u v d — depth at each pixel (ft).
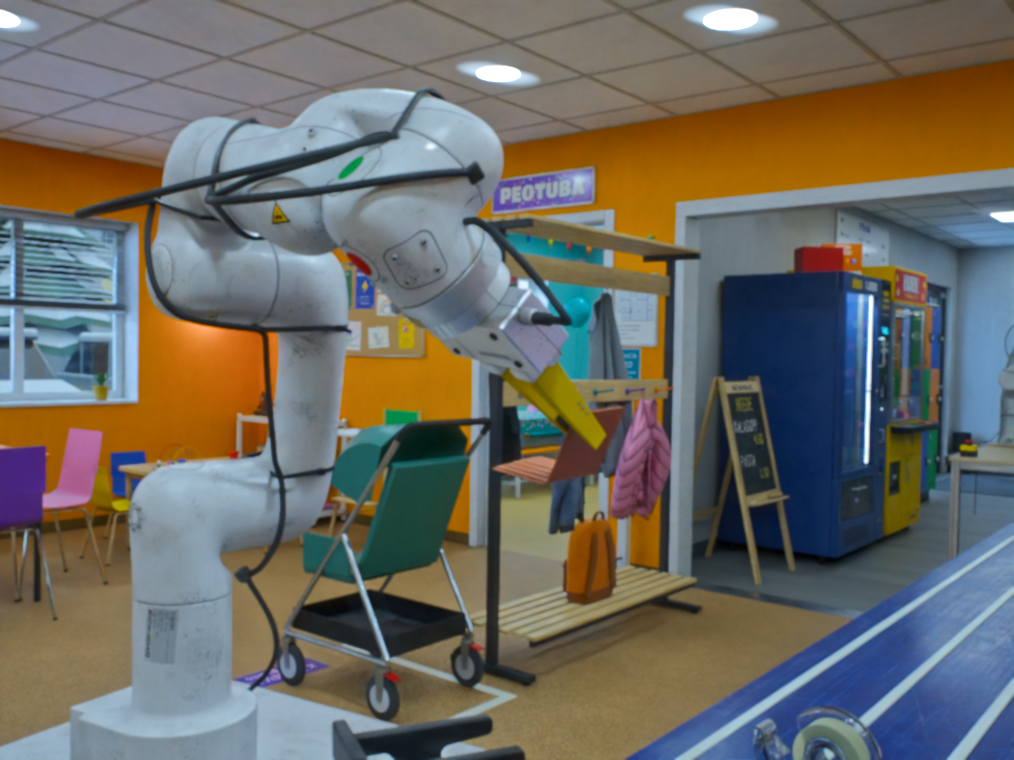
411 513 11.016
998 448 16.579
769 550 20.307
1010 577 4.985
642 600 13.765
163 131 18.793
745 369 19.765
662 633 14.031
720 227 20.084
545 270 12.666
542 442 33.006
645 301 17.330
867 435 20.338
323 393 2.694
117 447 21.966
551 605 13.268
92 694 11.139
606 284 13.848
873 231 27.722
